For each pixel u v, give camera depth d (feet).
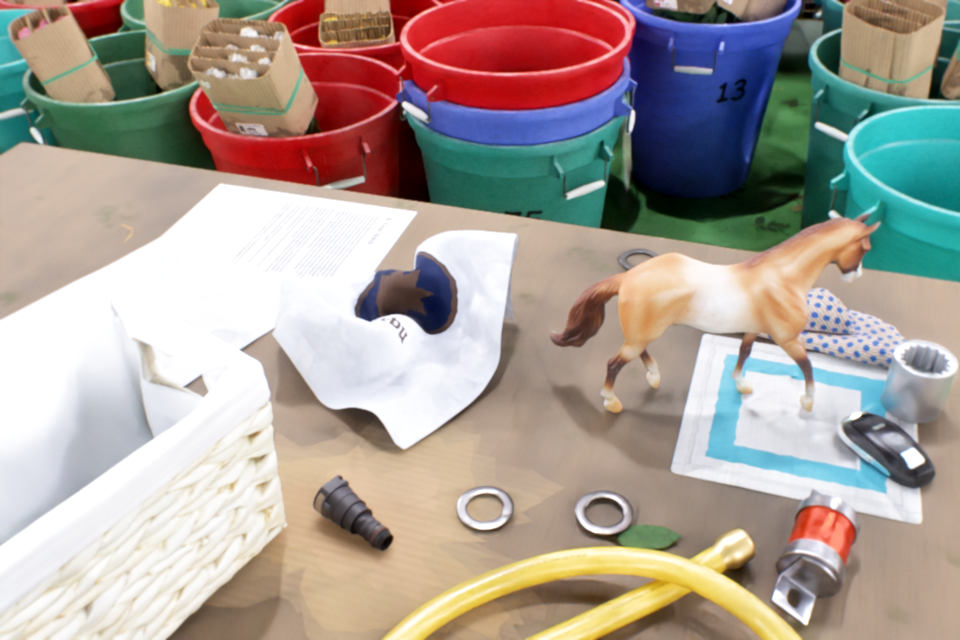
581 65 5.303
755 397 2.383
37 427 1.908
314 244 3.042
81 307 1.989
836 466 2.185
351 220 3.157
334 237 3.073
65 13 6.578
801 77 10.168
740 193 8.189
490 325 2.477
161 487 1.686
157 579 1.776
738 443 2.255
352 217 3.173
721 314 2.117
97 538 1.597
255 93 5.438
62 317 1.961
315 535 2.068
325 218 3.173
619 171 8.579
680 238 7.631
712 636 1.836
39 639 1.578
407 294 2.632
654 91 7.648
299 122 5.764
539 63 6.547
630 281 2.151
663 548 2.013
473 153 5.574
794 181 8.331
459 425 2.338
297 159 5.807
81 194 3.362
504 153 5.519
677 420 2.330
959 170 5.929
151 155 6.547
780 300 2.110
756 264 2.119
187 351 1.888
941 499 2.099
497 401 2.407
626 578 1.953
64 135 6.512
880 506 2.085
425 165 6.141
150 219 3.205
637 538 2.028
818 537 1.869
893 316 2.643
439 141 5.669
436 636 1.854
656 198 8.163
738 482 2.153
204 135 6.061
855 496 2.109
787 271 2.101
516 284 2.826
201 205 3.270
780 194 8.154
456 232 2.622
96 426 2.066
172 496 1.720
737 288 2.112
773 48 7.363
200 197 3.318
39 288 2.886
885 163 5.893
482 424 2.340
